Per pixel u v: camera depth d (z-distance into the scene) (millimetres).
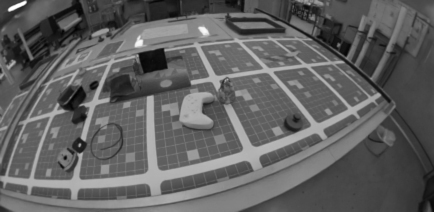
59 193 300
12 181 239
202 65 817
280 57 901
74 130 496
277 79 733
